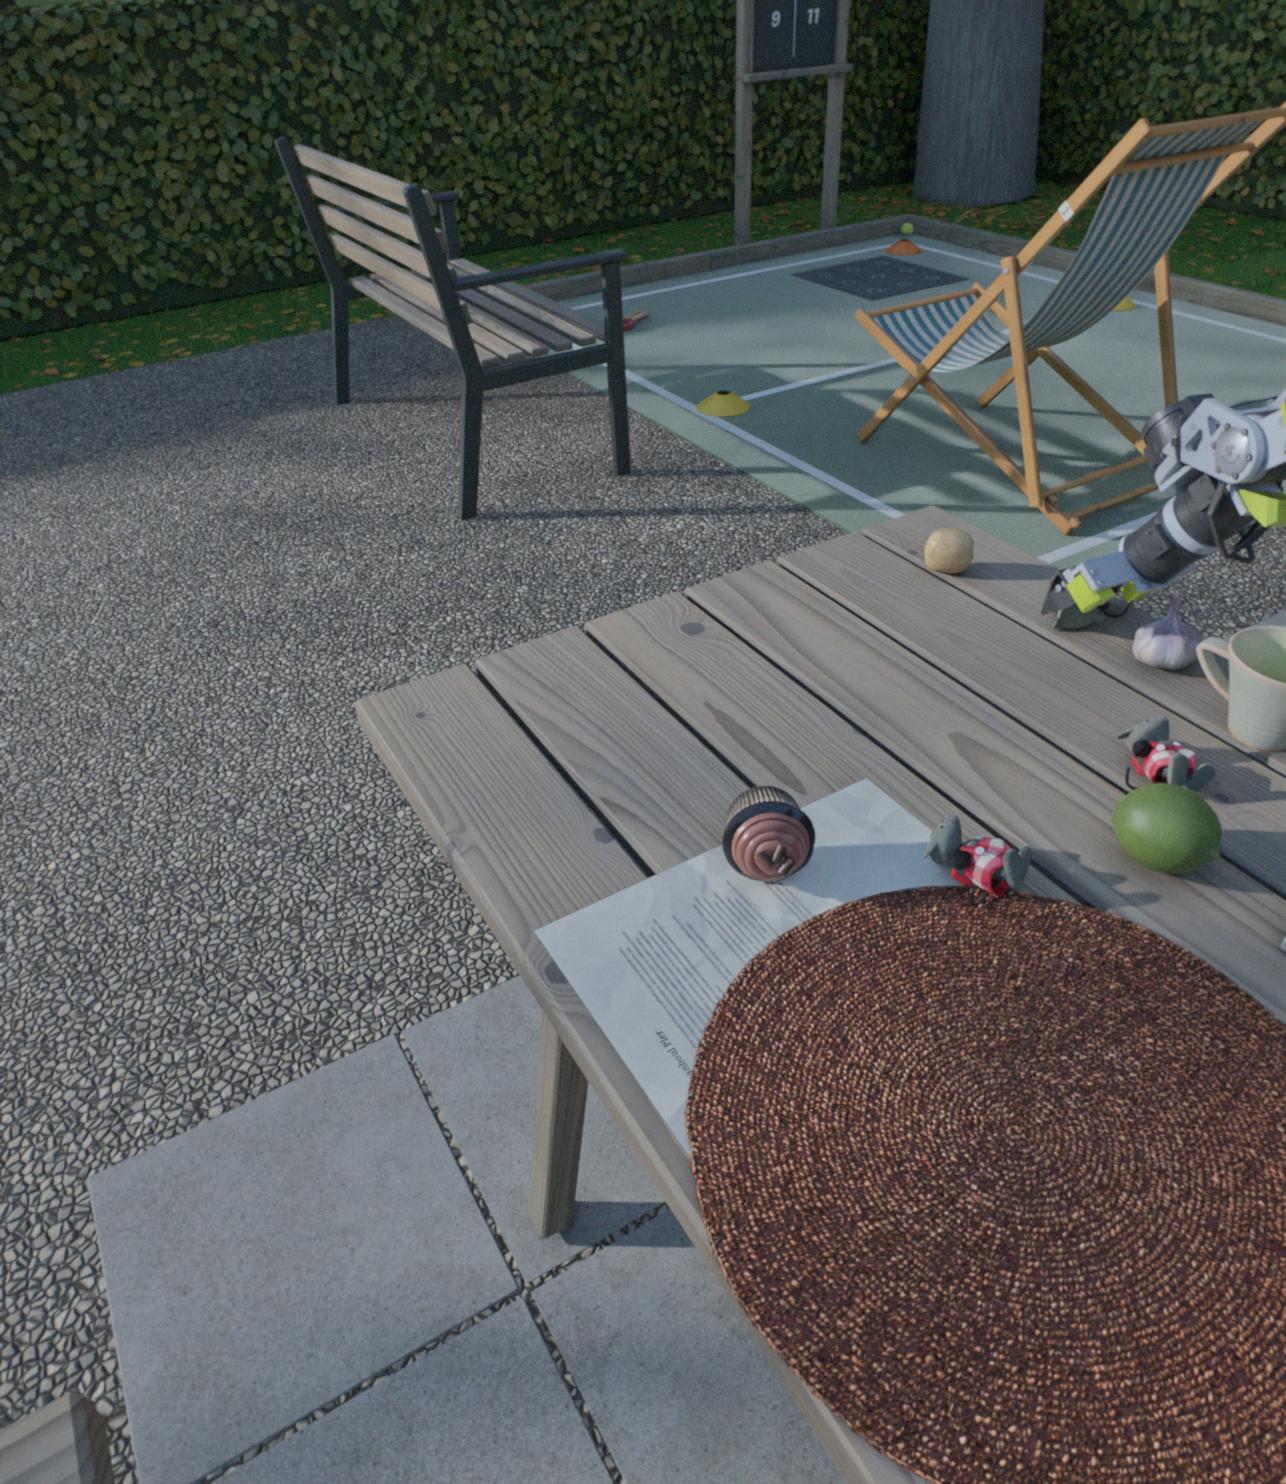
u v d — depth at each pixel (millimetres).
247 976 1669
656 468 3213
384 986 1642
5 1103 1497
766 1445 1114
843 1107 594
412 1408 1157
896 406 3091
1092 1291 507
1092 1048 618
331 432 3586
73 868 1888
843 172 6496
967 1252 524
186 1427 1150
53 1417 309
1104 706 890
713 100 5812
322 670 2380
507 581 2677
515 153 5433
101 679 2392
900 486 3021
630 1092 610
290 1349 1212
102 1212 1356
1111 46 6013
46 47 4251
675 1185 564
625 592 2605
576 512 2986
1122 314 4287
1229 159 2516
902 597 1049
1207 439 796
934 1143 574
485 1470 1106
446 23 4968
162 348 4497
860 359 3946
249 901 1803
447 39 4975
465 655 2404
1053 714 884
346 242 3363
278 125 4817
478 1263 1284
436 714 922
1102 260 2564
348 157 5052
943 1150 569
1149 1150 564
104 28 4323
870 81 6281
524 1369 1185
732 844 719
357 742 2156
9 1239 1334
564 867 762
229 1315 1245
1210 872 730
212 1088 1504
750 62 4746
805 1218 542
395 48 4904
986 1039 626
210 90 4618
